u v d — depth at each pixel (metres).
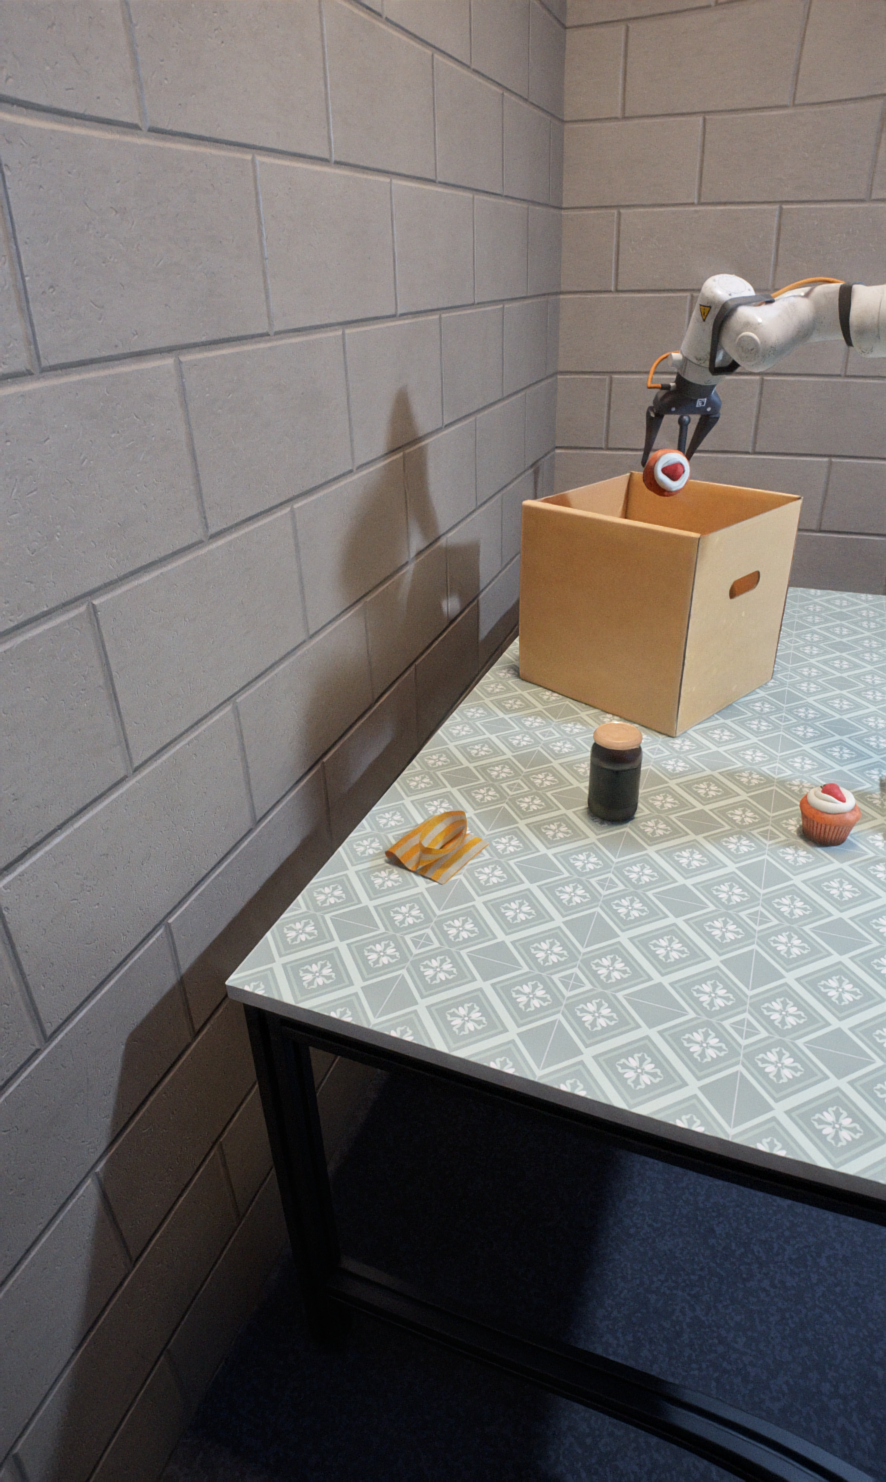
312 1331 1.312
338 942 1.005
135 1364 1.090
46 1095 0.875
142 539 0.897
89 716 0.860
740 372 2.276
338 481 1.287
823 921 1.010
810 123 1.970
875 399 2.190
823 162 1.996
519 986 0.934
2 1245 0.836
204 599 1.012
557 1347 1.127
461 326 1.678
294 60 1.019
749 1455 1.011
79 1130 0.932
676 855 1.131
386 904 1.062
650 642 1.373
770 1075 0.822
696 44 1.978
